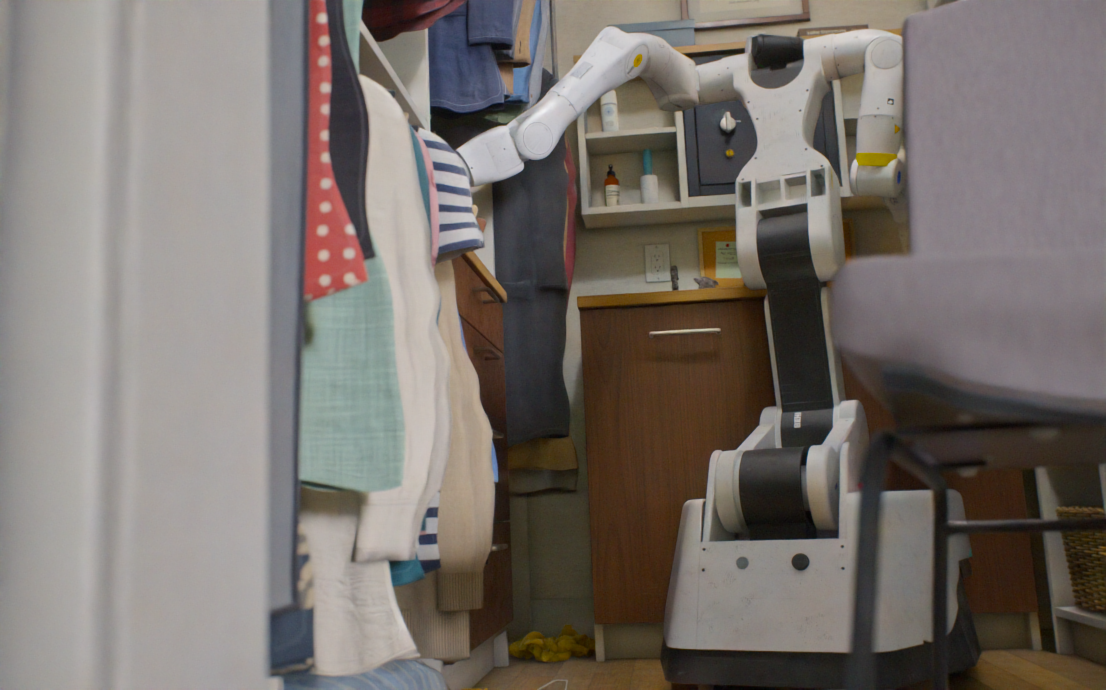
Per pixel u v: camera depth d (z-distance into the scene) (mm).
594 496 2483
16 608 335
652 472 2477
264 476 482
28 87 365
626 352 2531
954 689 1921
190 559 393
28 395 346
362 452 992
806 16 3049
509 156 2030
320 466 982
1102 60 902
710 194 2860
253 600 448
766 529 1850
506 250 2637
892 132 2164
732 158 2865
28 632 333
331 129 971
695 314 2528
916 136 937
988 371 477
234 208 454
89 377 345
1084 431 599
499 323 2492
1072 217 866
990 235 884
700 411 2488
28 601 335
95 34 366
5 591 336
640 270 2999
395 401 993
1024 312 463
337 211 862
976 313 478
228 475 431
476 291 2149
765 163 2239
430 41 2038
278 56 703
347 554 1114
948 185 912
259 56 494
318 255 858
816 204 2142
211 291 425
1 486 342
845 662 1666
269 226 684
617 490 2479
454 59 2033
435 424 1133
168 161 395
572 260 2811
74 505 338
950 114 934
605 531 2466
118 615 344
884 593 1710
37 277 353
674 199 3023
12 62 367
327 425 991
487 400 2258
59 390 345
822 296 2170
